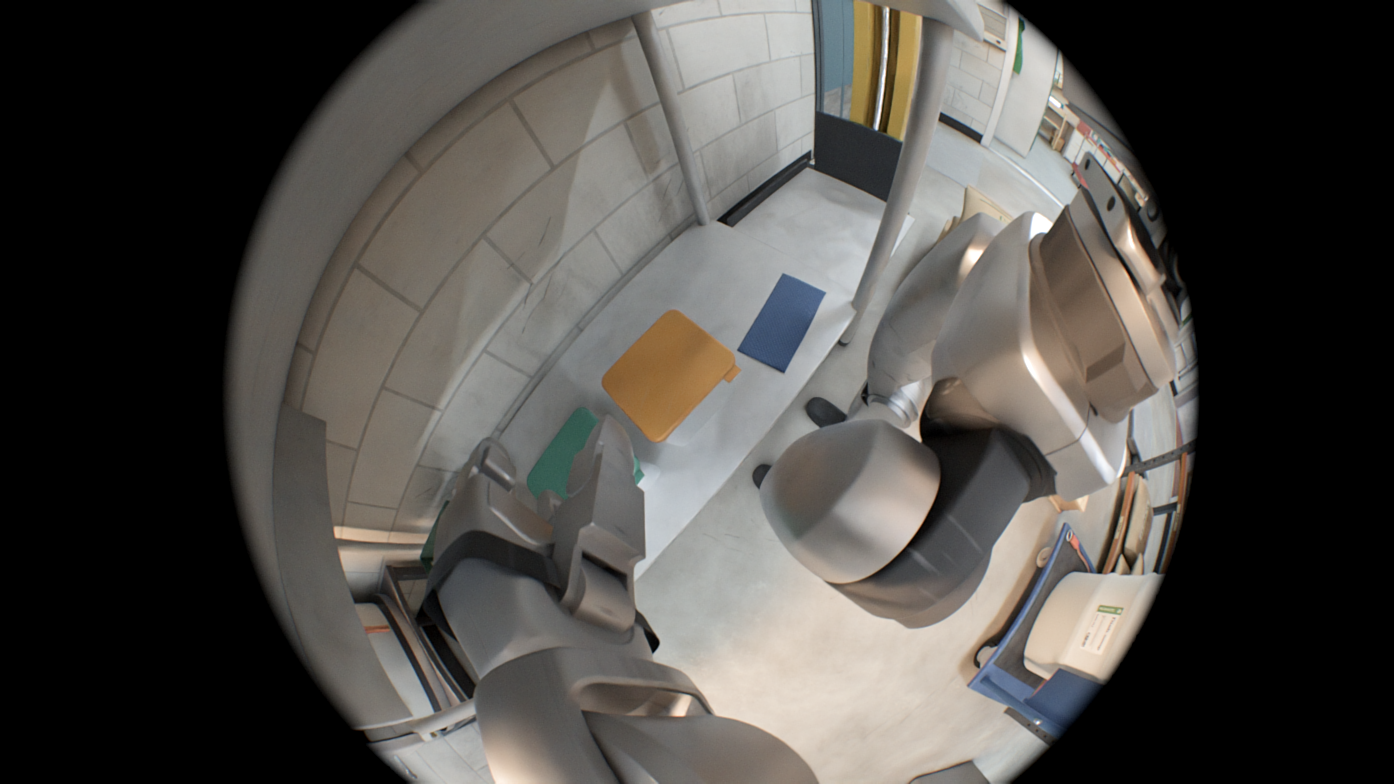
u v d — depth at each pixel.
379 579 0.479
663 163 0.652
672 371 0.531
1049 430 0.060
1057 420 0.055
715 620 0.691
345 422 0.315
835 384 0.833
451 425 0.615
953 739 0.291
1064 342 0.054
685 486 0.626
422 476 0.583
